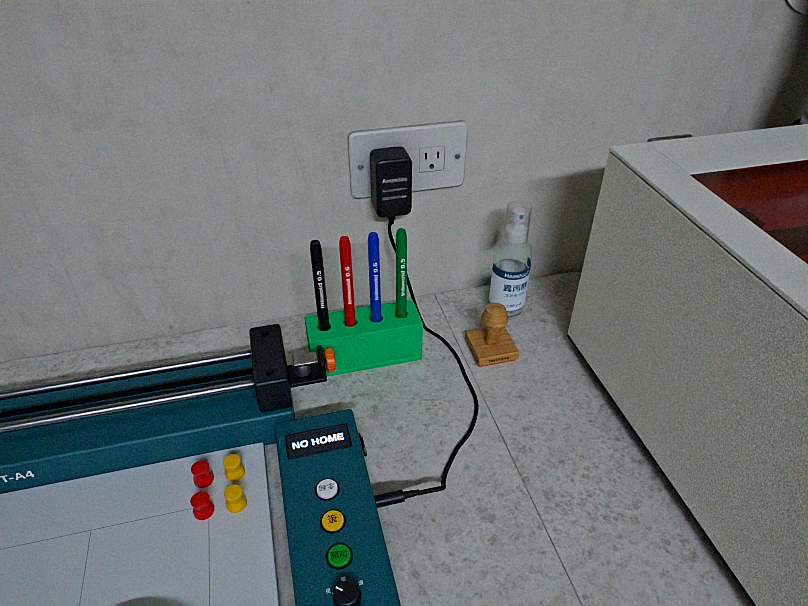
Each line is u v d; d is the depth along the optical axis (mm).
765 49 643
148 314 649
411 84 568
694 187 455
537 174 667
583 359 616
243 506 480
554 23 567
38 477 492
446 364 629
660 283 472
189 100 527
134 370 524
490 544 475
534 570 459
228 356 539
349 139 580
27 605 423
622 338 538
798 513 373
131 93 511
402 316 609
